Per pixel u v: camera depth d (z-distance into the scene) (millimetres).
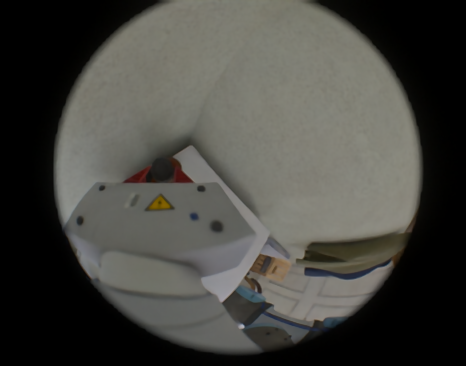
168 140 326
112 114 73
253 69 171
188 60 111
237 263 54
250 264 324
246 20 55
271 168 321
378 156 92
